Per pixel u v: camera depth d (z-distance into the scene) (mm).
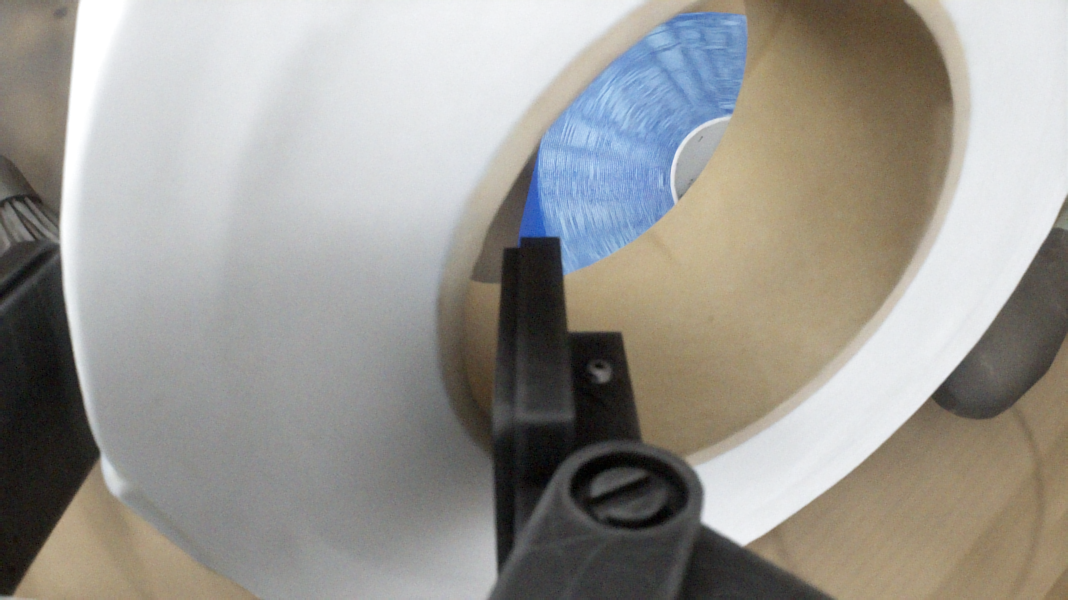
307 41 63
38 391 93
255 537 96
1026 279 287
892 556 292
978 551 296
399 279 82
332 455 93
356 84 68
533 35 72
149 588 257
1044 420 318
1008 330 276
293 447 90
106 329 71
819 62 132
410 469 101
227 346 77
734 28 276
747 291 149
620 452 68
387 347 87
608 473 66
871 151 129
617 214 247
